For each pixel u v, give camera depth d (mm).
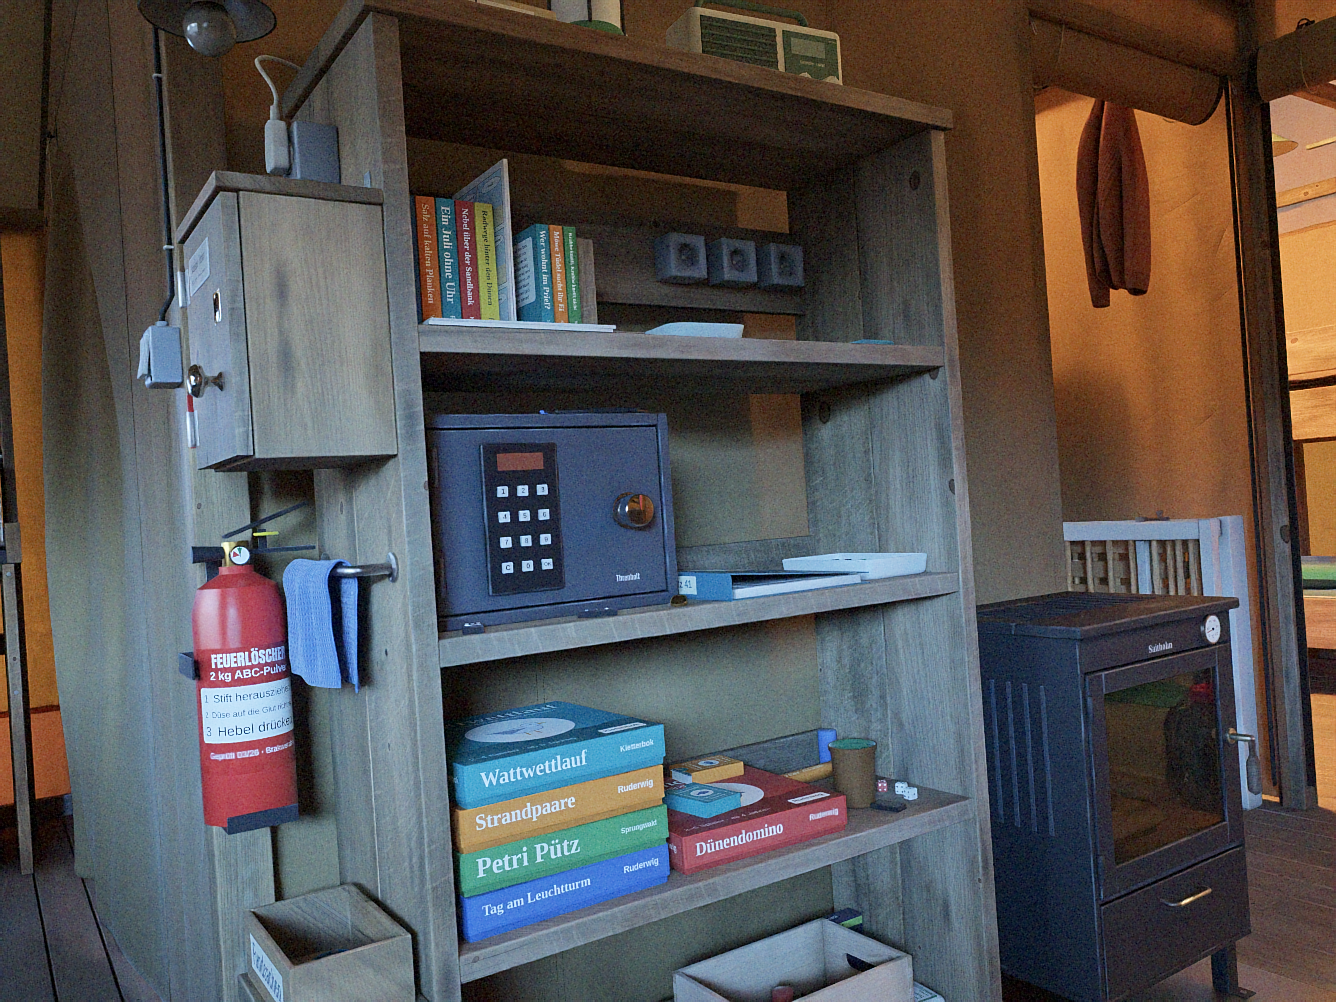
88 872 2630
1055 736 1673
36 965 2345
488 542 1231
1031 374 2315
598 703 1684
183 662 1279
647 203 1770
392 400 1108
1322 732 3640
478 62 1255
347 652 1199
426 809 1108
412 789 1129
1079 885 1651
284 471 1431
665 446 1381
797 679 1909
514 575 1247
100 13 2114
